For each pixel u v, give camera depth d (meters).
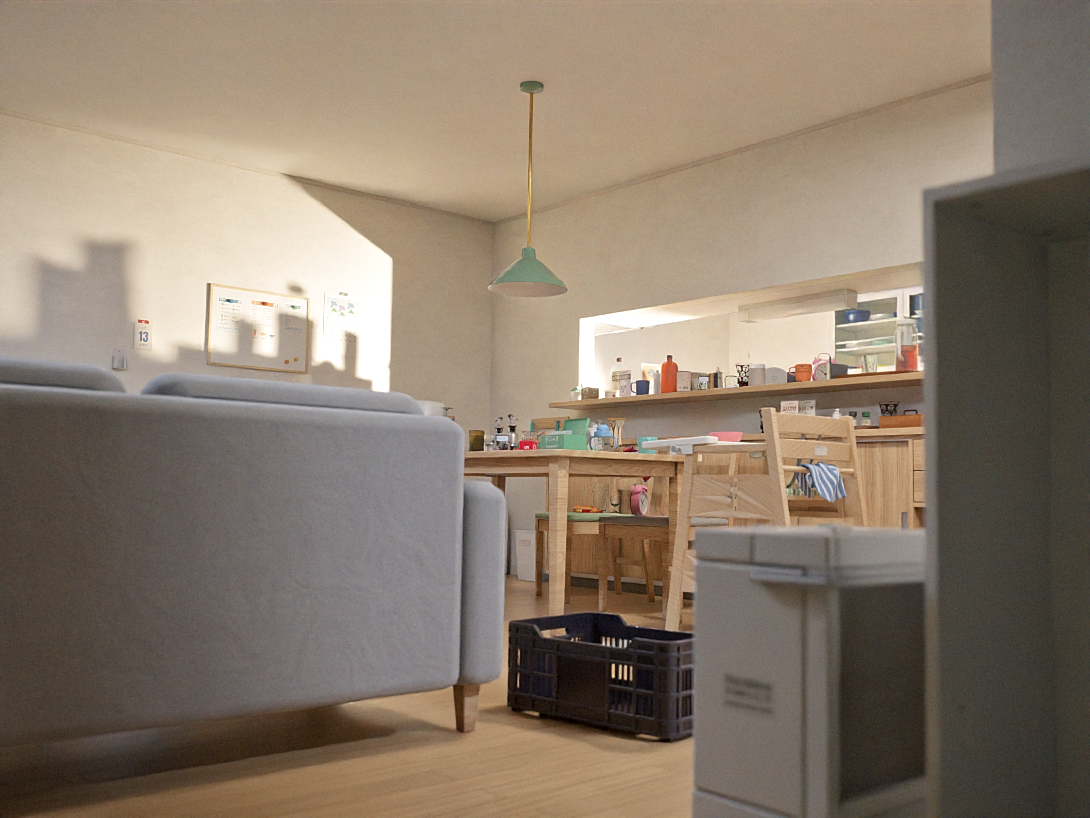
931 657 1.115
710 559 1.288
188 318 5.769
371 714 2.483
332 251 6.379
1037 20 1.381
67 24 4.225
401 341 6.677
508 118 5.199
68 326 5.354
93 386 1.879
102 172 5.501
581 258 6.503
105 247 5.494
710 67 4.536
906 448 4.463
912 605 1.298
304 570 2.011
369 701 2.635
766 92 4.806
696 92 4.820
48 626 1.706
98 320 5.453
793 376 5.090
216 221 5.901
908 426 4.483
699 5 3.965
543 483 6.645
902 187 4.837
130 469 1.804
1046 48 1.370
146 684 1.805
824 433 3.512
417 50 4.415
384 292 6.610
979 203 1.155
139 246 5.611
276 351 6.096
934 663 1.112
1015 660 1.223
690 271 5.805
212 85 4.839
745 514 3.410
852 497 3.604
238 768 1.985
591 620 2.805
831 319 7.683
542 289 4.847
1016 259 1.271
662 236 5.985
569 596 5.046
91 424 1.765
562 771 2.005
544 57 4.463
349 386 6.414
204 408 1.902
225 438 1.919
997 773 1.182
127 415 1.805
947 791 1.109
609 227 6.327
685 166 5.866
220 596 1.899
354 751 2.129
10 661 1.667
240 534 1.929
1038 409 1.292
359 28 4.214
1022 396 1.265
